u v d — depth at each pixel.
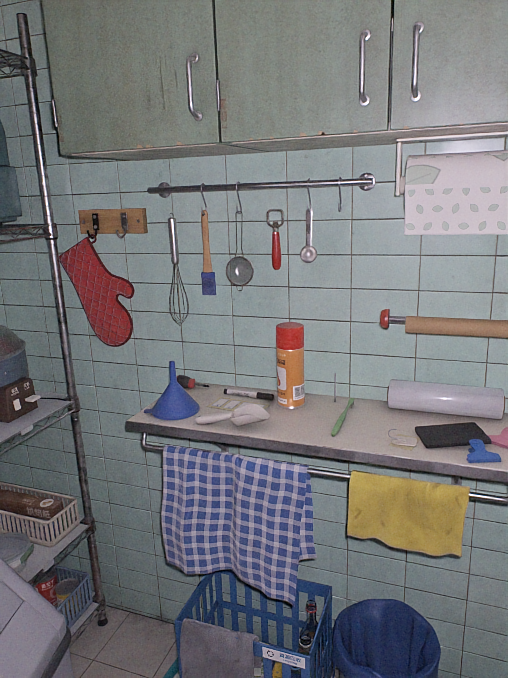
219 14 0.917
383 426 1.165
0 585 0.890
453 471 1.002
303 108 0.909
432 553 1.050
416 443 1.075
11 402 1.348
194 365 1.473
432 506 1.030
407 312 1.233
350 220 1.225
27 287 1.607
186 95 0.975
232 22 0.913
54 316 1.600
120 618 1.794
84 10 1.001
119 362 1.560
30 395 1.408
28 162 1.490
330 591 1.466
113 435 1.641
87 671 1.598
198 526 1.252
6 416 1.347
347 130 0.894
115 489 1.696
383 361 1.283
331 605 1.498
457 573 1.360
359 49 0.856
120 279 1.428
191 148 1.058
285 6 0.878
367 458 1.057
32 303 1.617
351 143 1.084
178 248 1.350
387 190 1.179
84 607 1.684
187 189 1.288
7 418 1.347
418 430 1.120
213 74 0.948
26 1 1.367
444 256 1.174
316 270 1.283
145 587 1.764
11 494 1.651
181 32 0.948
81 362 1.610
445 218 0.992
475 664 1.409
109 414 1.624
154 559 1.716
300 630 1.584
